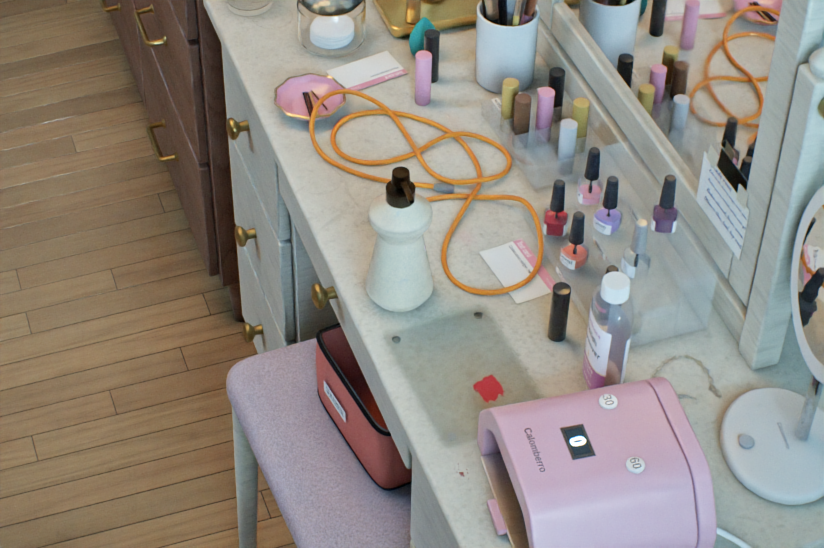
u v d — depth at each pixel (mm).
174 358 2752
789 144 1521
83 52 3379
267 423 2065
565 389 1693
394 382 1698
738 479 1600
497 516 1557
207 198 2611
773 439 1617
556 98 1978
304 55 2106
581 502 1469
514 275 1814
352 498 1975
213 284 2881
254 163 2201
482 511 1577
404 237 1689
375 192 1913
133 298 2854
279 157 1959
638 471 1484
